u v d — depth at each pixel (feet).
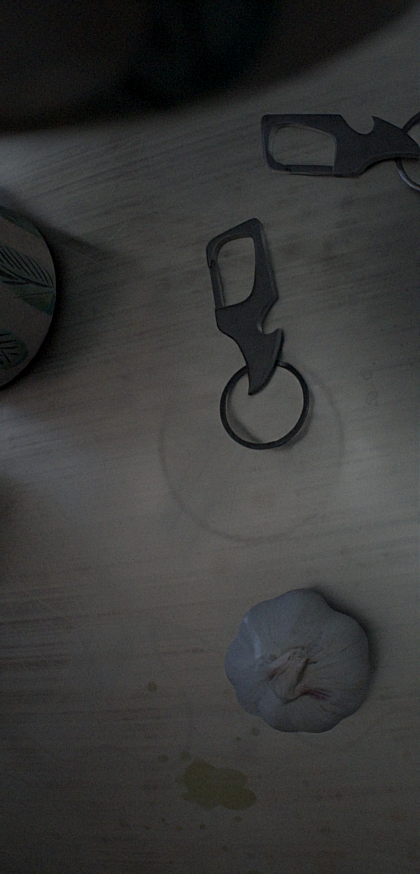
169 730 1.006
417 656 0.906
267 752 0.960
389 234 0.945
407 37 0.947
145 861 1.008
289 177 0.992
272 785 0.955
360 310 0.953
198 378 1.019
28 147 1.130
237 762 0.972
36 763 1.072
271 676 0.811
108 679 1.040
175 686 1.007
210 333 1.017
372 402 0.942
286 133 0.996
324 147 0.978
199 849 0.982
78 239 1.090
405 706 0.906
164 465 1.028
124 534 1.042
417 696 0.902
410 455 0.923
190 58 0.171
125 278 1.062
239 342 0.978
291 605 0.863
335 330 0.962
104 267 1.074
